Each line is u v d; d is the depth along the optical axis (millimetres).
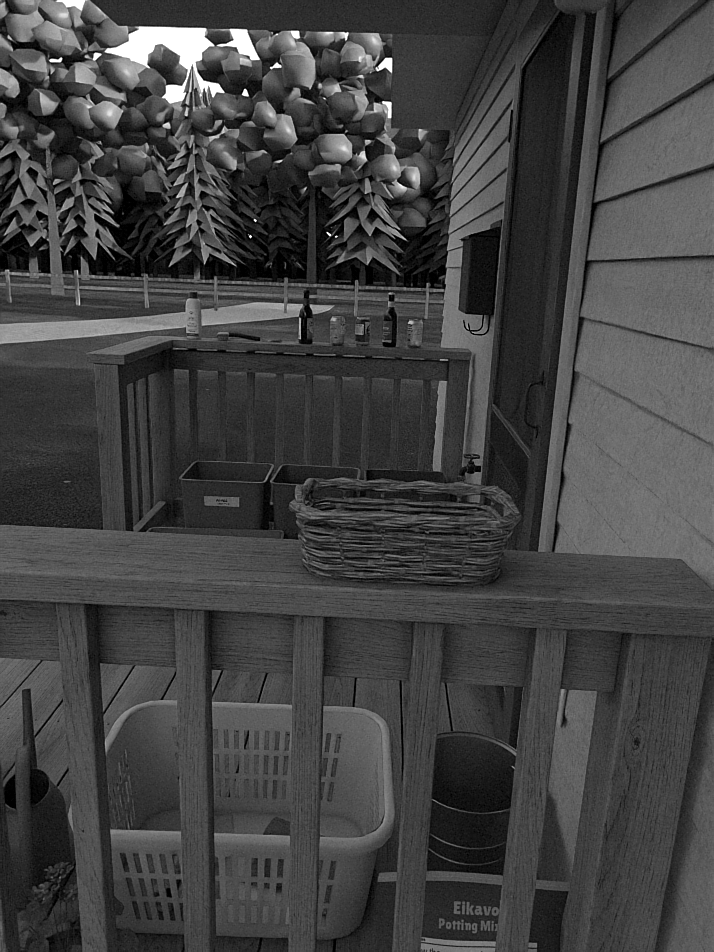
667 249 1037
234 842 1319
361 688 2305
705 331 903
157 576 792
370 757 1700
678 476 970
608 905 904
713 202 908
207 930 930
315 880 903
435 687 826
